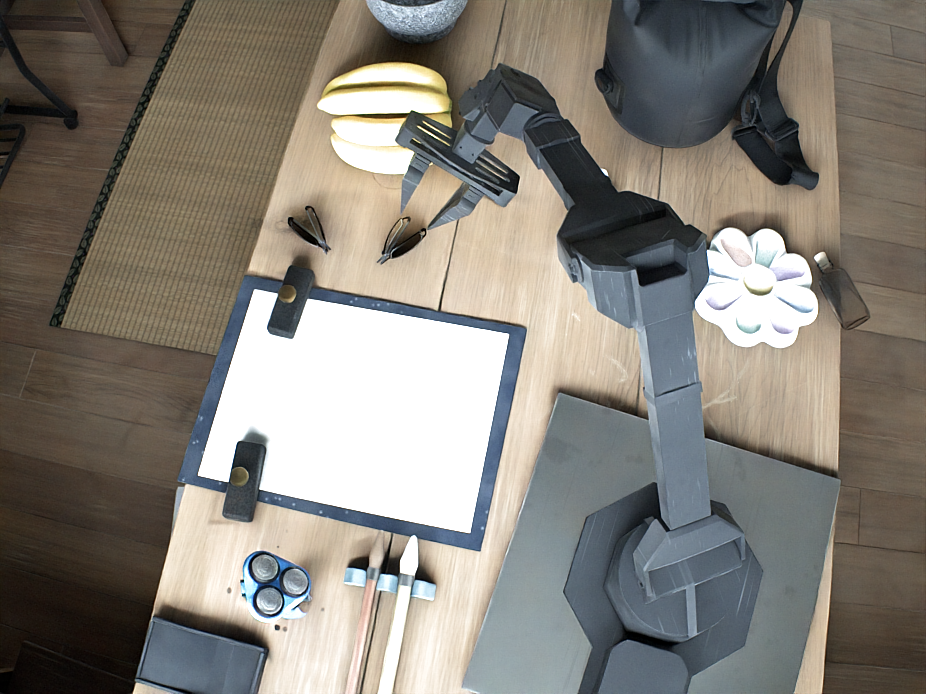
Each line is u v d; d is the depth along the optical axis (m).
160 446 1.713
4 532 1.641
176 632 0.873
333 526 0.935
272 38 2.117
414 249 1.065
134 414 1.739
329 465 0.957
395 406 0.983
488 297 1.039
